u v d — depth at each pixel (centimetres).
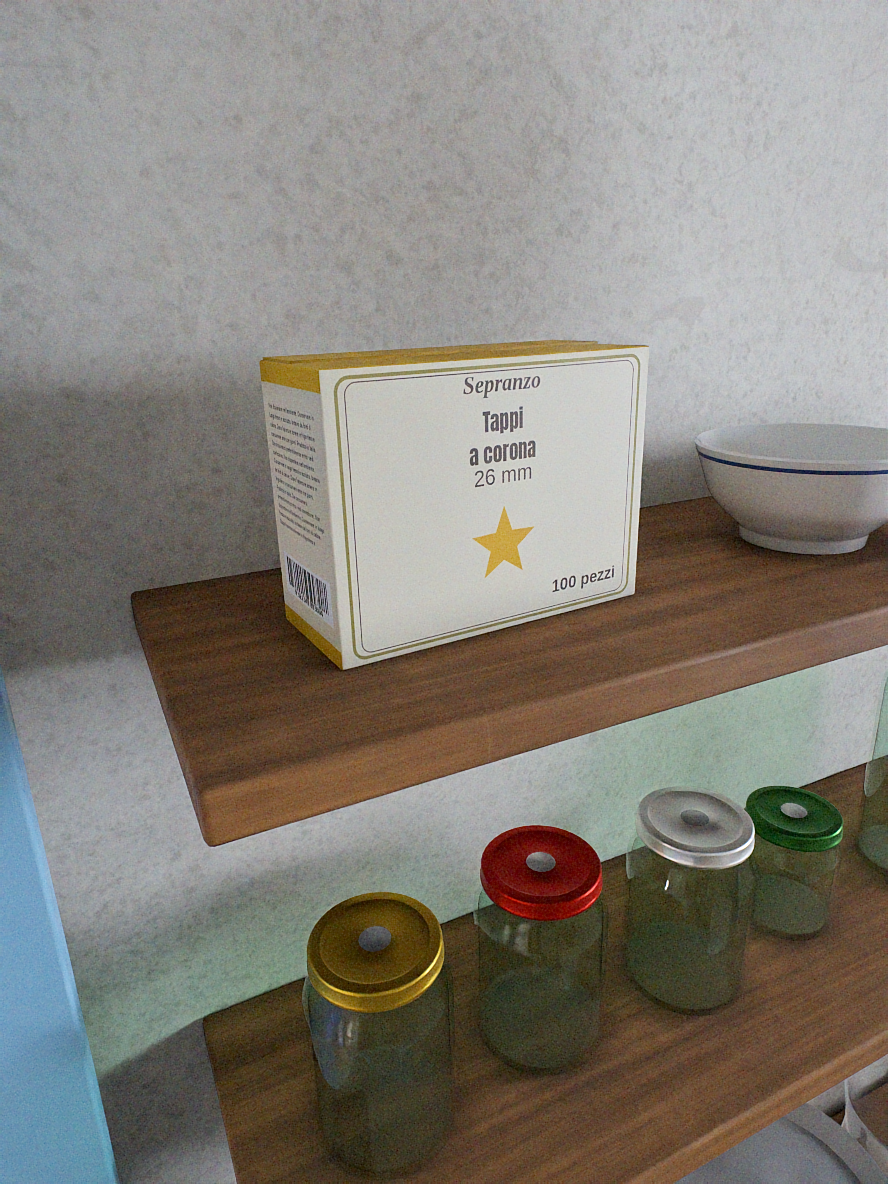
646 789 65.8
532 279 47.6
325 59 39.2
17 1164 41.4
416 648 33.8
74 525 40.4
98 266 37.5
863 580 40.7
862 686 74.9
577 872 46.3
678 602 38.5
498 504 33.8
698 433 56.9
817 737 74.2
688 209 50.9
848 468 40.2
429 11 40.7
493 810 58.9
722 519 52.5
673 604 38.3
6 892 36.8
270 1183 42.7
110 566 41.7
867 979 54.1
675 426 55.7
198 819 25.8
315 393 28.9
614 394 35.3
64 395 38.5
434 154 42.9
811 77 52.1
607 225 48.7
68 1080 41.2
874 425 64.8
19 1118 40.6
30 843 36.7
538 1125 45.2
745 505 44.3
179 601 40.6
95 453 39.8
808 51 51.4
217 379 41.3
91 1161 43.3
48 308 37.2
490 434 32.6
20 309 36.7
